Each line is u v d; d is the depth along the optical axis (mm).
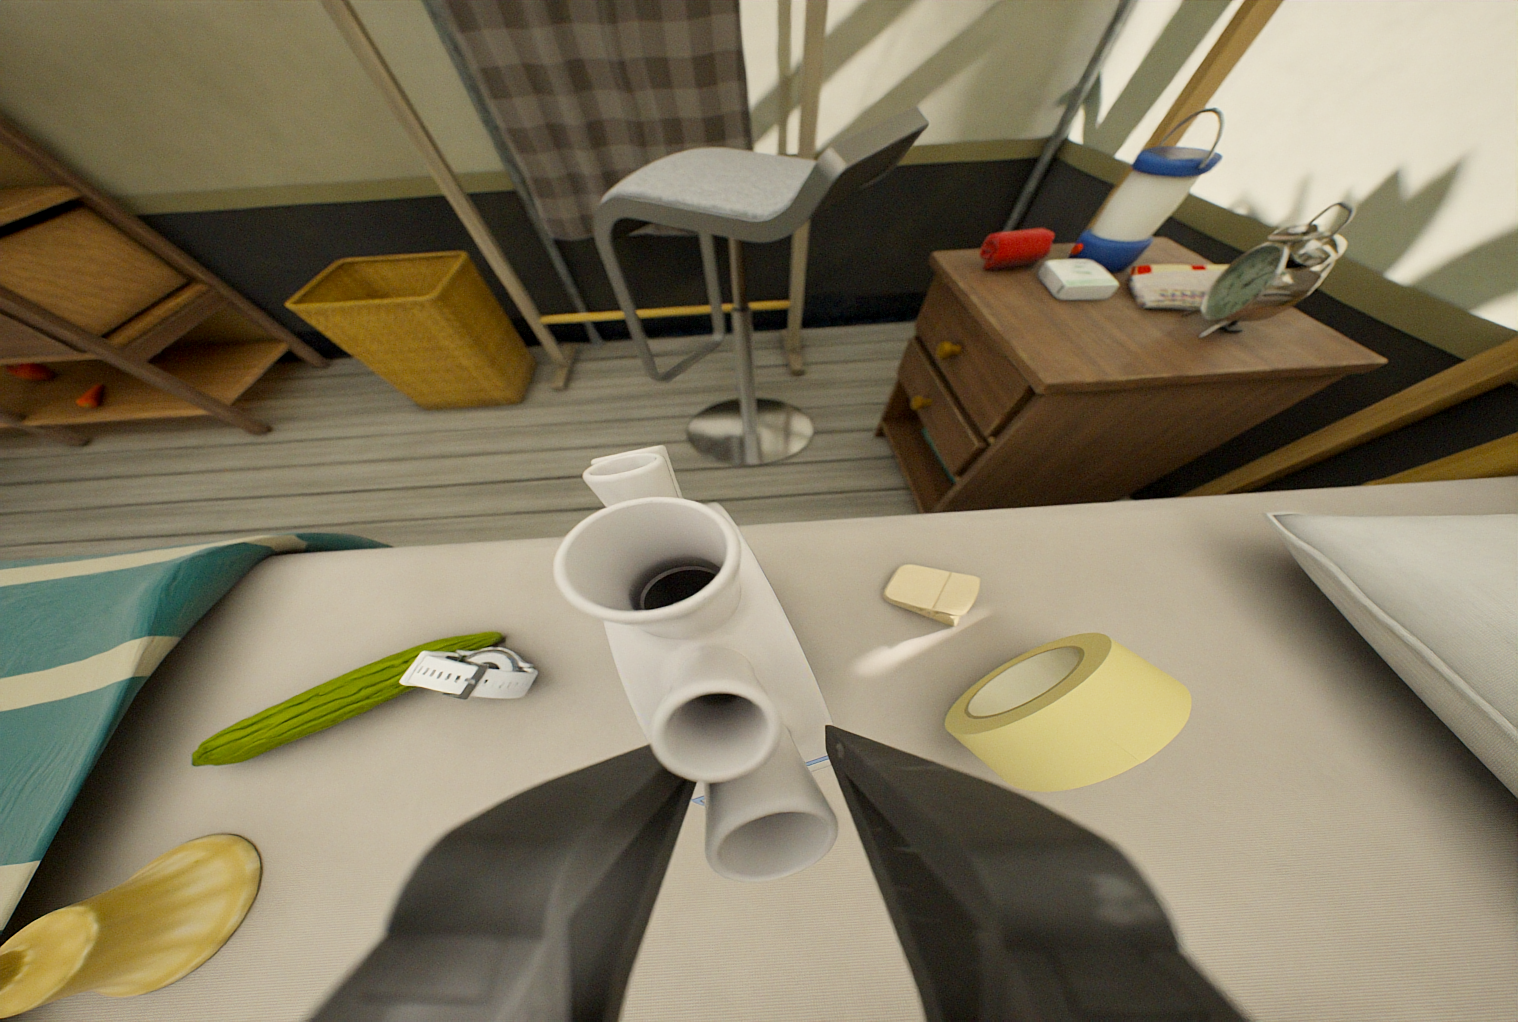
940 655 297
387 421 1314
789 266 1337
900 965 207
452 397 1285
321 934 222
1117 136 921
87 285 996
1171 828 234
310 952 218
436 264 1148
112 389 1267
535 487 1117
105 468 1231
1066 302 585
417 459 1202
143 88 881
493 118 937
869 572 340
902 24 859
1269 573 326
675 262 1299
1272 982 198
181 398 1131
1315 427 661
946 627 309
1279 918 211
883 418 1098
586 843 54
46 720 288
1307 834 230
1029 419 560
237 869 234
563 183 913
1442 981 196
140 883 215
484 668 241
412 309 988
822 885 226
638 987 206
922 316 776
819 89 797
